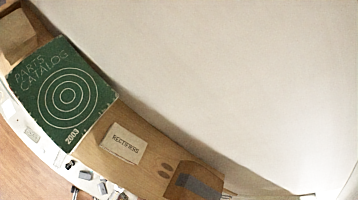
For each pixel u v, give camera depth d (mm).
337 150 234
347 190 354
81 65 315
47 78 243
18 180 751
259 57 186
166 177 444
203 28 188
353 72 115
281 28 142
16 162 822
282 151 329
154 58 264
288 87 197
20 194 689
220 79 244
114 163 357
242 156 427
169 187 418
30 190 825
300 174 397
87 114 293
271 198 755
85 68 321
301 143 276
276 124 267
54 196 1028
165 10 185
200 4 163
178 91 308
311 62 150
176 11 182
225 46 196
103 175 323
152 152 448
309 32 126
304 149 287
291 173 412
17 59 221
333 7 85
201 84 269
